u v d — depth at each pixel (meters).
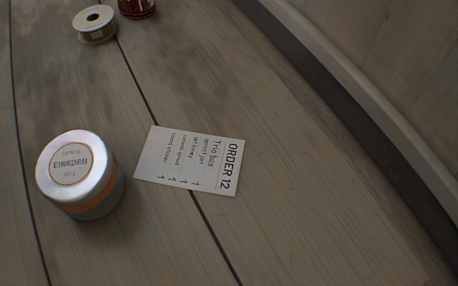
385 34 0.972
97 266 0.308
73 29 0.508
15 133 0.394
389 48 0.983
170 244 0.323
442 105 0.872
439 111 0.892
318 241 0.324
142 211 0.341
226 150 0.381
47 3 0.559
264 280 0.304
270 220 0.337
